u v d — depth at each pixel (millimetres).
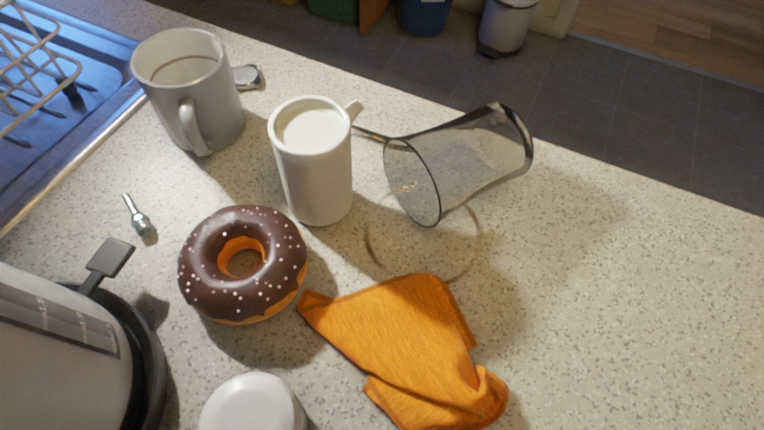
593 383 350
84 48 533
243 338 358
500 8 1744
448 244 411
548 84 1837
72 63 525
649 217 436
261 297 337
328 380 344
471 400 306
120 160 448
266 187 437
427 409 318
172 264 390
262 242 367
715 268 408
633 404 343
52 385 237
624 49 1974
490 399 336
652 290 394
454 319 371
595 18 2092
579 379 351
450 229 420
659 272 404
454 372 317
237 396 279
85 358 265
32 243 396
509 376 351
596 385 349
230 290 336
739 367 361
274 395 281
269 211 380
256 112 490
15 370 216
